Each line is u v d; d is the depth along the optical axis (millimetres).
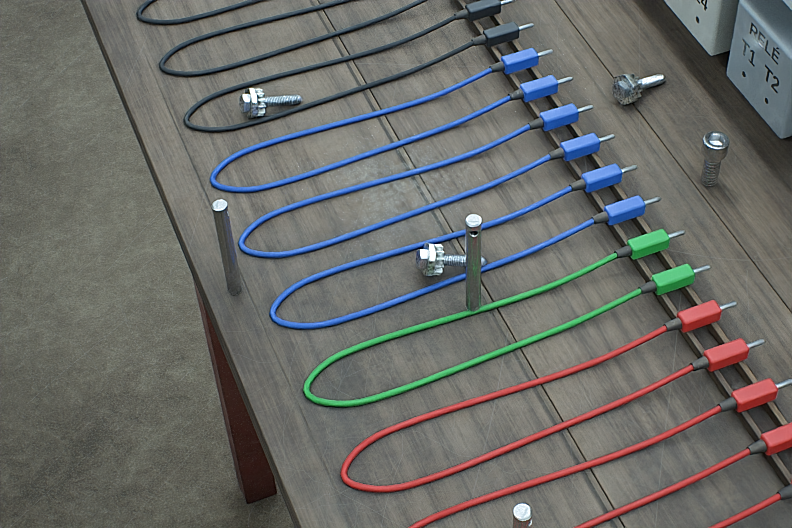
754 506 839
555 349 933
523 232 1001
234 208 1025
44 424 1861
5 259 2052
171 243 2061
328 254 993
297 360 934
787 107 972
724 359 901
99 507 1777
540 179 1034
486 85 1101
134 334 1954
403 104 1084
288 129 1077
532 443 886
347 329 950
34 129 2227
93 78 2301
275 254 990
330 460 883
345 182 1038
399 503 861
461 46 1113
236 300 969
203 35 1145
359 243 999
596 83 1099
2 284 2021
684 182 1027
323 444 891
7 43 2365
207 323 1506
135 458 1822
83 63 2326
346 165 1050
